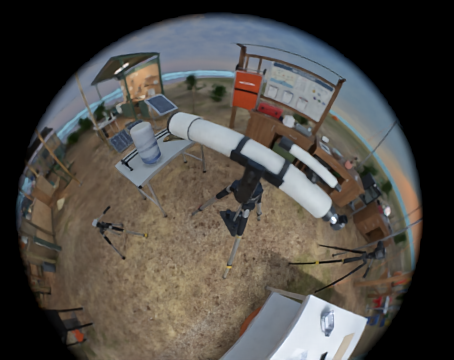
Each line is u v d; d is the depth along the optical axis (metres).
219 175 1.809
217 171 1.842
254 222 1.533
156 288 1.113
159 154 0.852
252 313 1.064
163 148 0.986
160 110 2.002
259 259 1.344
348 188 1.356
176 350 0.771
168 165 1.852
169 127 0.418
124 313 0.884
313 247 1.431
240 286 1.205
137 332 0.798
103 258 1.139
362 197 1.352
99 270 1.053
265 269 1.296
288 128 1.415
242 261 1.326
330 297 1.083
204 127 0.379
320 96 0.834
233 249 0.814
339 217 0.336
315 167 0.281
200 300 1.112
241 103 1.791
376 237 1.267
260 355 0.646
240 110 3.289
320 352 0.275
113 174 1.748
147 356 0.629
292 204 1.702
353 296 1.005
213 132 0.376
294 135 1.468
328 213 0.339
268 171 0.358
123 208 1.478
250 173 0.343
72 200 1.434
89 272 0.993
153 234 1.373
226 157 2.001
